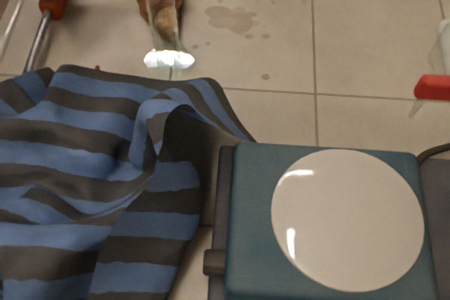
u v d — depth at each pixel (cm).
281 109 47.8
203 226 41.5
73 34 51.9
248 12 54.2
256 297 33.0
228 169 42.7
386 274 32.9
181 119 46.9
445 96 18.3
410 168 37.6
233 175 37.2
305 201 35.5
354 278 32.7
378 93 49.0
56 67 49.6
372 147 45.8
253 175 36.9
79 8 53.8
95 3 54.3
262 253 33.9
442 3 55.7
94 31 52.2
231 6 54.6
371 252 33.7
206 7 54.4
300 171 36.7
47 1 50.7
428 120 47.6
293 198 35.5
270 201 35.9
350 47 52.0
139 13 53.7
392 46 52.3
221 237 39.6
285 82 49.4
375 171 36.8
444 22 19.6
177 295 38.5
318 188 36.0
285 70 50.2
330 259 33.3
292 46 51.9
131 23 52.9
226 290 33.1
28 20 52.7
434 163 43.6
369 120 47.4
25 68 46.9
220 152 43.7
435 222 40.7
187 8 54.3
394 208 35.4
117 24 52.8
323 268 33.0
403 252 33.7
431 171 43.1
